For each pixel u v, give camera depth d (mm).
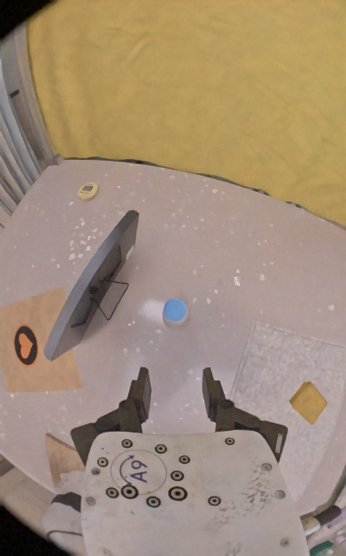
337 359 433
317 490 245
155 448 60
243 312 432
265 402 358
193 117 374
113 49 156
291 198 599
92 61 167
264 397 363
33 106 203
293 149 420
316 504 209
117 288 387
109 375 314
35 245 359
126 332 358
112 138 439
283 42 149
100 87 257
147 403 115
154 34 142
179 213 493
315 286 506
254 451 63
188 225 485
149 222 464
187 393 340
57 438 199
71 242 393
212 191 548
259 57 201
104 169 501
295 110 314
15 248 334
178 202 506
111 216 446
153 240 448
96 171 492
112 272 338
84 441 57
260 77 251
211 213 515
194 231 482
